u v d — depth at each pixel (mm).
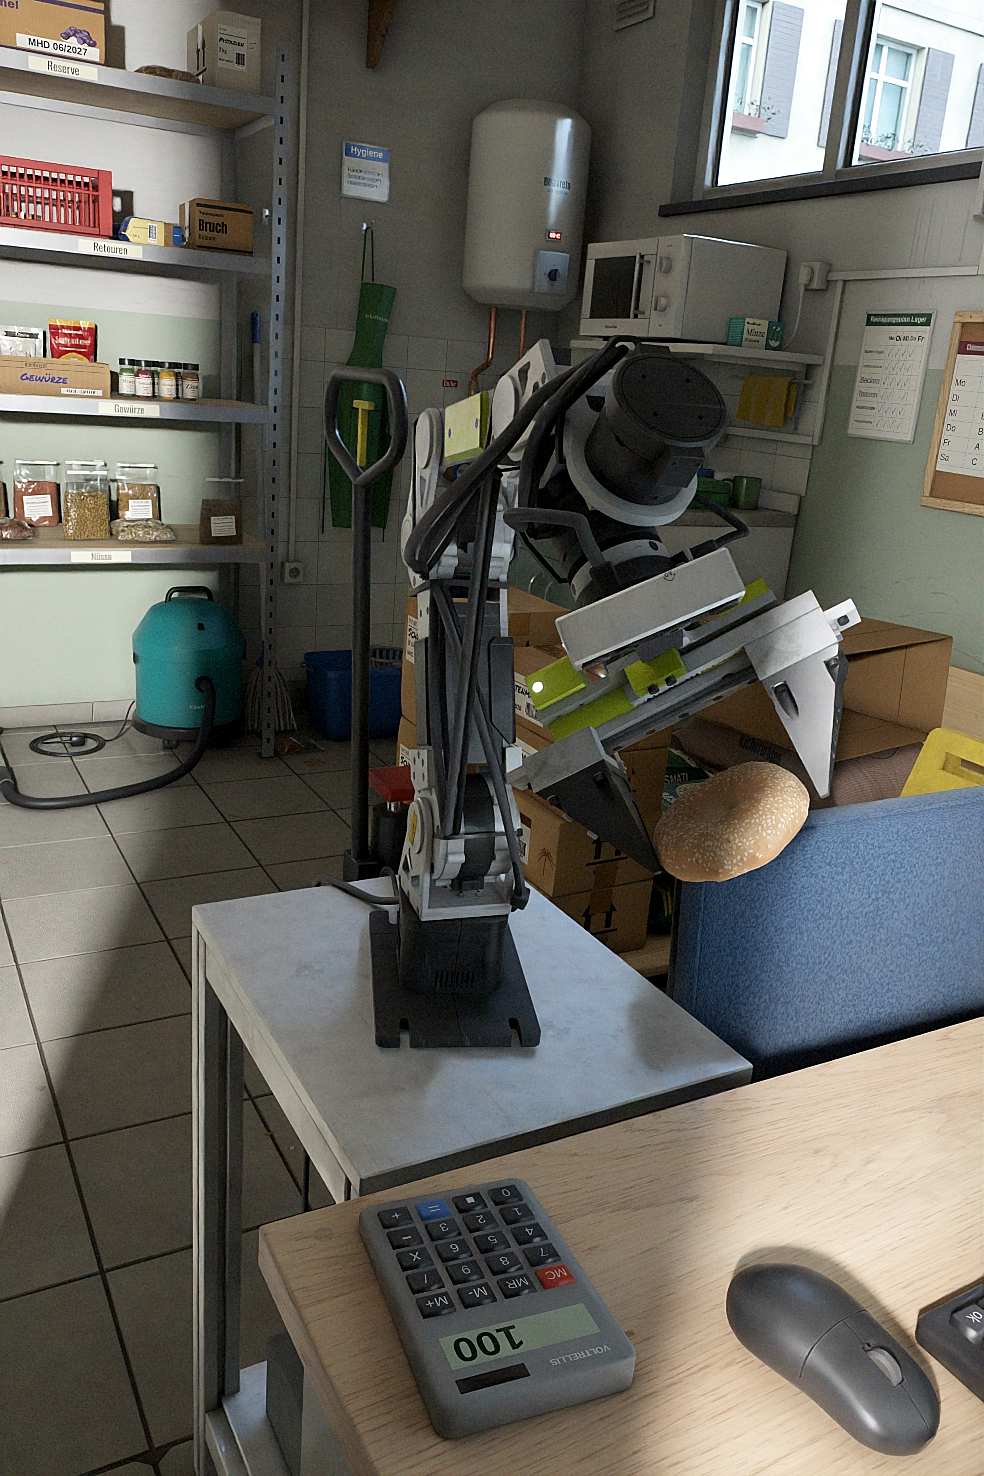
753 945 1039
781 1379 556
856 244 2934
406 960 925
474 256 3689
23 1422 1327
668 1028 926
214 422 3700
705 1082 863
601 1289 602
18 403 2959
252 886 2721
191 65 3205
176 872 2760
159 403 3125
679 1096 853
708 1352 568
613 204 3832
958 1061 841
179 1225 1648
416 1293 568
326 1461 584
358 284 3788
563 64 3896
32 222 2903
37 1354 1419
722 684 598
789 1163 714
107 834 2942
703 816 604
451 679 885
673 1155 713
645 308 3116
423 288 3897
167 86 2904
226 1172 1129
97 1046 2053
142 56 3294
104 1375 1397
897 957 1151
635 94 3683
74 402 3022
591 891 2154
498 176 3572
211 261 3079
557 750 611
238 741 3727
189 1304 1513
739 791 606
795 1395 547
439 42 3679
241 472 3785
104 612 3713
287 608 4003
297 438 3840
